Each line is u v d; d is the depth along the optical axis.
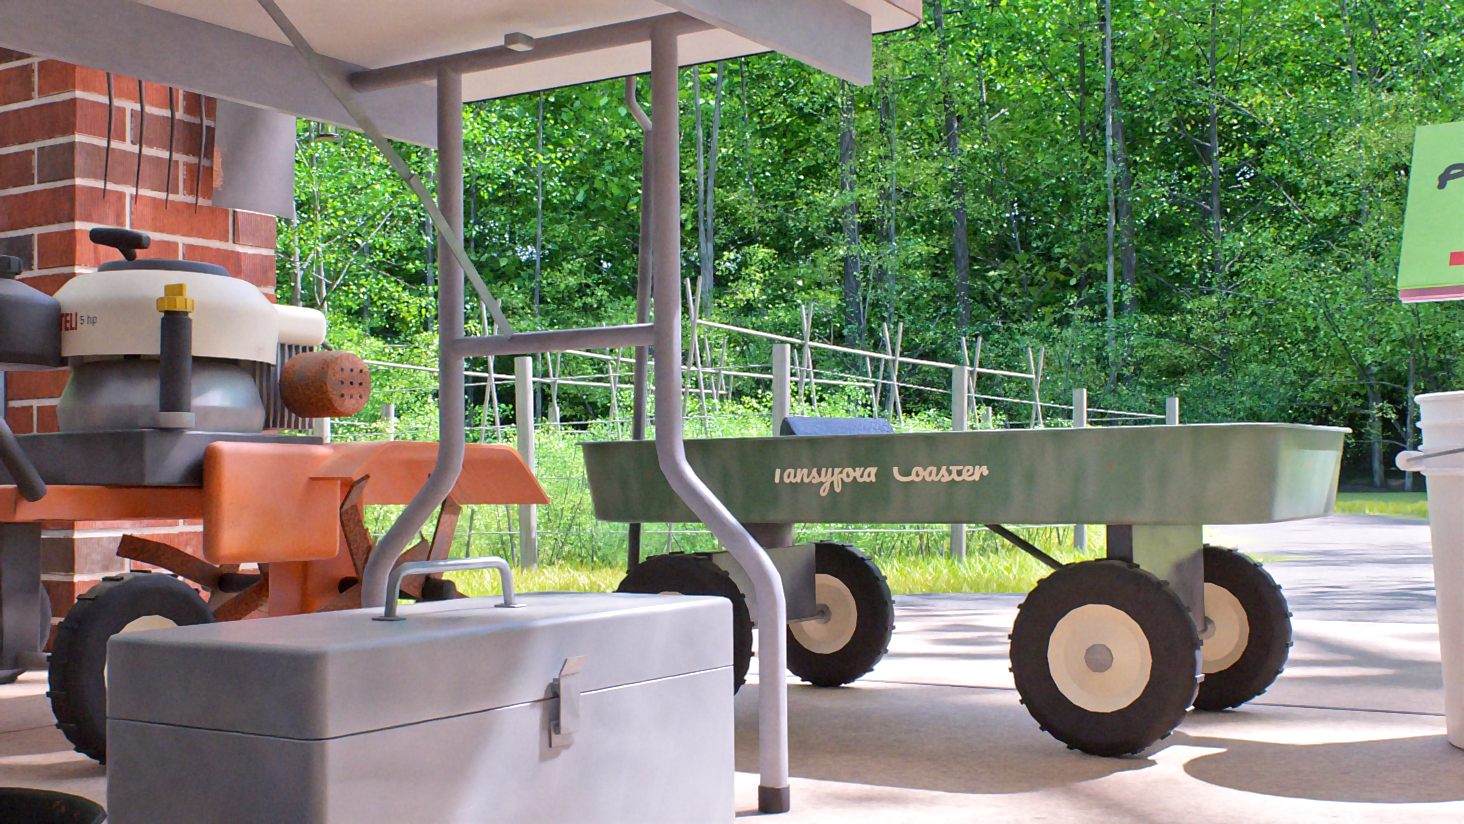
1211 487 1.647
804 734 1.863
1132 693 1.681
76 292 1.912
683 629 1.319
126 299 1.887
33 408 2.688
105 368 1.921
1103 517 1.707
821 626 2.289
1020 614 1.740
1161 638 1.658
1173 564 1.868
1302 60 44.250
